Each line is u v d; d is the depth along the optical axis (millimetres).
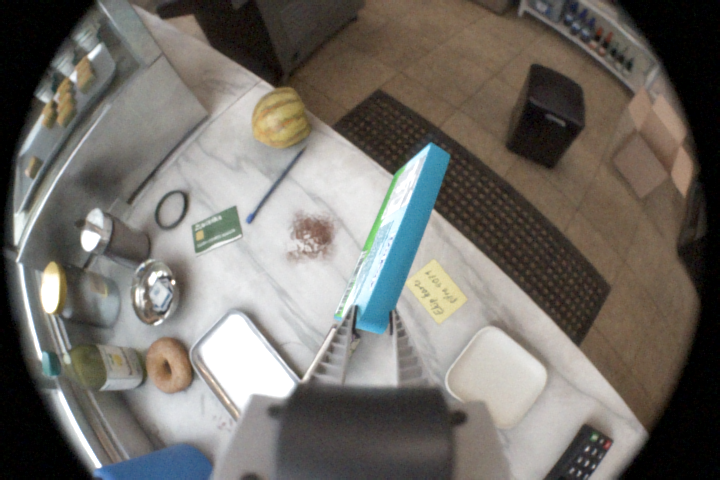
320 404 68
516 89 1562
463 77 1615
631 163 1227
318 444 58
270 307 427
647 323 1095
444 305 402
